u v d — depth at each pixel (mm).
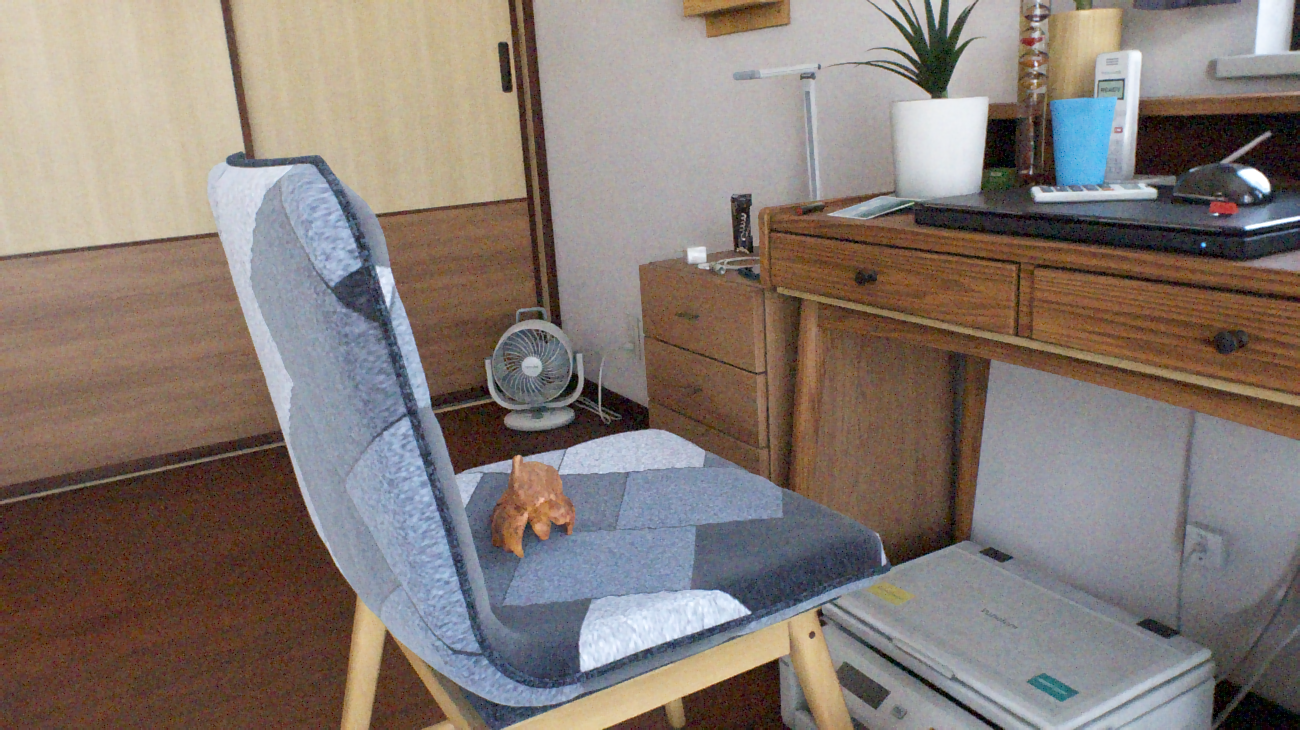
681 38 2241
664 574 877
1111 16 1241
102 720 1529
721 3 1964
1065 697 1119
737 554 905
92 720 1531
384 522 693
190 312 2620
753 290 1431
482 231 3014
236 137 2594
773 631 925
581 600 849
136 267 2537
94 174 2452
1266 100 1056
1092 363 966
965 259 1040
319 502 816
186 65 2505
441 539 683
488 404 3059
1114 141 1188
